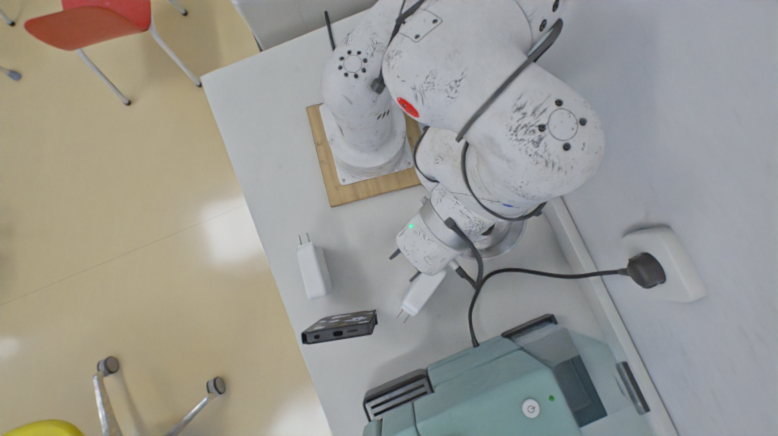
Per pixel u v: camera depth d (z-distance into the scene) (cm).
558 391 45.1
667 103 38.6
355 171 68.0
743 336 41.2
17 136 171.6
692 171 39.0
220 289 160.3
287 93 75.6
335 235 71.7
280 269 71.1
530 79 25.9
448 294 69.7
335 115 50.7
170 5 178.1
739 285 39.1
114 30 132.7
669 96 38.1
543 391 45.0
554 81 26.6
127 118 171.4
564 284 69.4
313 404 153.3
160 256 162.8
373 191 71.1
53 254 164.1
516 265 70.1
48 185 168.2
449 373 57.7
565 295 69.2
